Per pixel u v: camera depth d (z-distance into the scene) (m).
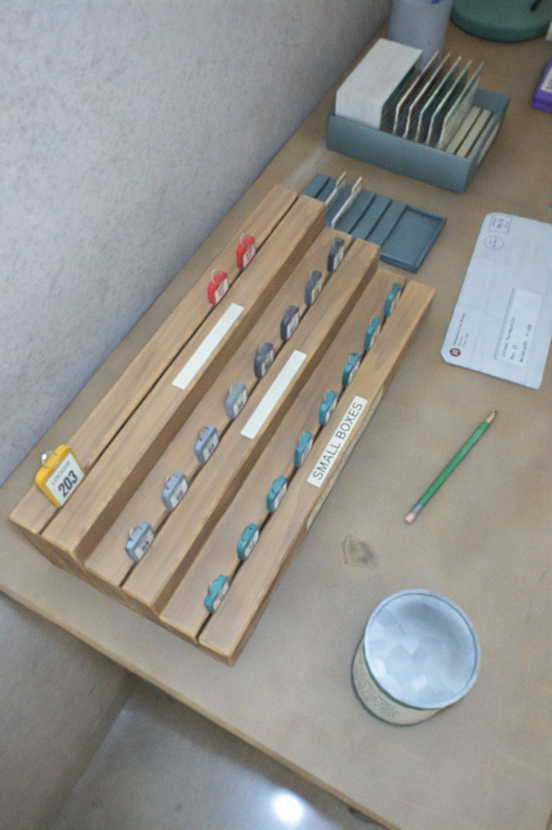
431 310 0.729
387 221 0.782
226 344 0.586
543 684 0.530
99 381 0.687
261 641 0.551
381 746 0.509
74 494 0.506
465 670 0.434
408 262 0.749
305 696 0.528
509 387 0.676
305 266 0.663
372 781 0.497
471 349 0.697
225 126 0.765
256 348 0.612
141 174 0.658
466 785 0.495
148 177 0.671
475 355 0.693
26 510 0.500
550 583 0.572
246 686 0.533
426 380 0.681
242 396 0.563
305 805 1.268
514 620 0.556
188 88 0.669
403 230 0.784
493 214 0.801
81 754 1.243
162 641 0.552
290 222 0.653
